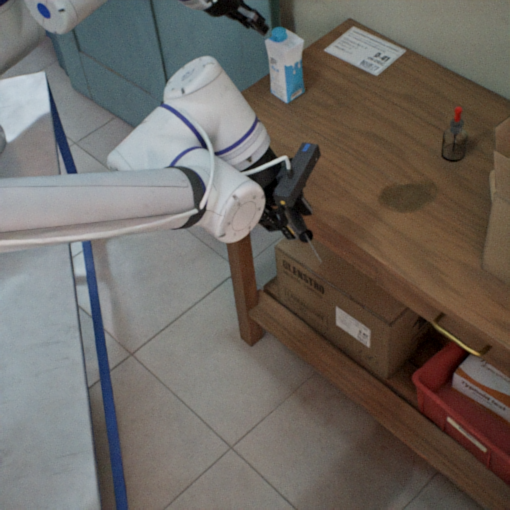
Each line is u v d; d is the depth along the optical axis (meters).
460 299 1.595
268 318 2.367
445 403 2.029
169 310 2.609
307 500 2.209
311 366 2.279
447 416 2.054
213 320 2.573
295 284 2.270
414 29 2.022
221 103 1.419
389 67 2.013
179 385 2.444
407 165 1.815
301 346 2.303
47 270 1.927
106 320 2.604
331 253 2.194
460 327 1.665
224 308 2.597
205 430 2.351
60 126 2.468
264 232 2.772
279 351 2.488
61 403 1.714
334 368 2.254
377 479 2.230
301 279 2.230
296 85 1.938
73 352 1.786
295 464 2.271
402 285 1.729
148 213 1.213
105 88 3.083
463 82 1.961
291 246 2.218
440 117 1.897
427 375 2.110
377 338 2.129
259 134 1.469
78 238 1.083
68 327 1.826
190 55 2.587
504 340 1.534
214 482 2.258
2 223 1.038
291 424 2.342
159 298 2.640
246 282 2.299
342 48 2.069
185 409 2.395
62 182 1.122
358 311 2.118
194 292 2.644
